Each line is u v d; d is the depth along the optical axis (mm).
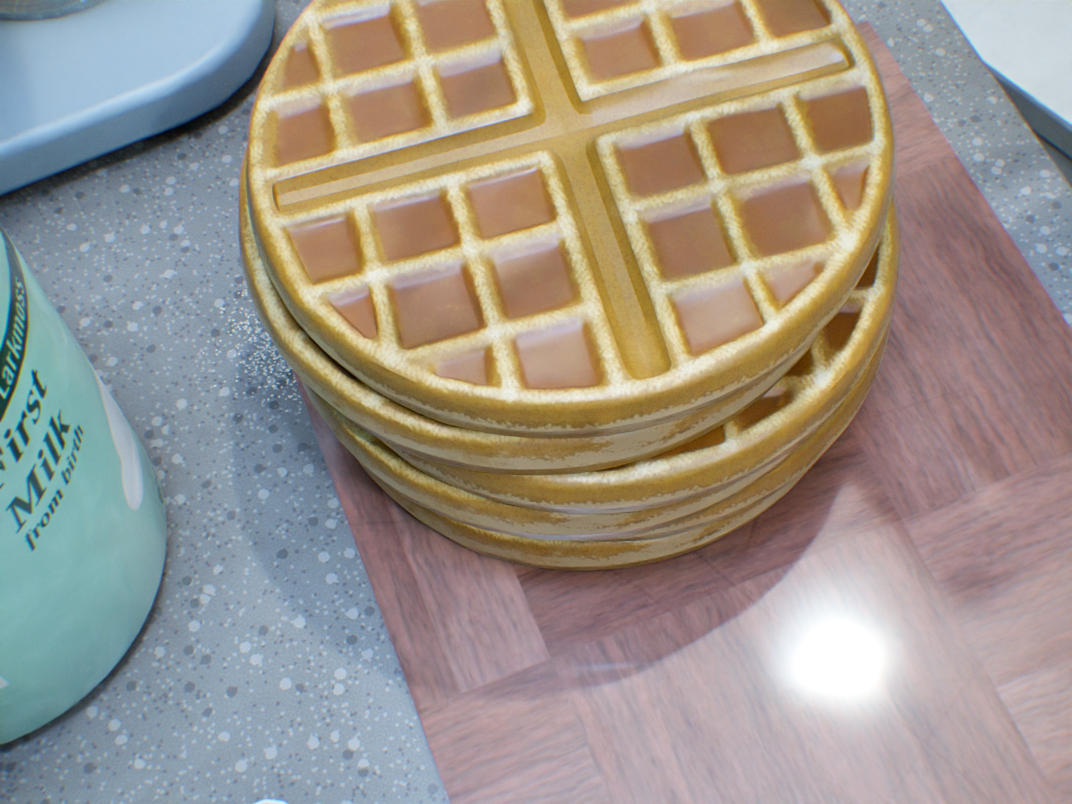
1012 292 517
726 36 435
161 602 488
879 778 446
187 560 494
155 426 518
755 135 418
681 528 456
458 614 478
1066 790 441
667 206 408
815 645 466
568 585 480
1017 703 453
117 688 476
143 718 471
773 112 421
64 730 471
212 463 510
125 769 464
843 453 494
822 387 422
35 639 429
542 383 388
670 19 440
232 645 480
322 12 448
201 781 461
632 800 448
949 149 546
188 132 575
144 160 571
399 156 425
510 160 419
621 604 476
